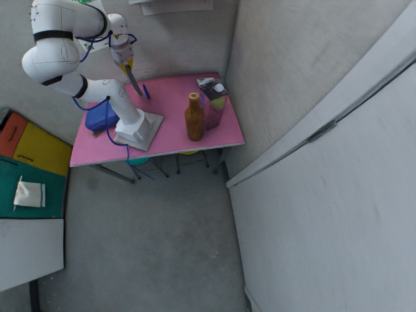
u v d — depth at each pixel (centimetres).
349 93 15.2
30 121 75.9
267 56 37.2
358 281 12.2
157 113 64.8
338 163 20.6
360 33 10.3
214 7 43.6
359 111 14.8
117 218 107.7
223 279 86.9
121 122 52.2
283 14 24.0
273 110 41.8
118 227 104.3
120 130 50.5
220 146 58.2
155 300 77.8
